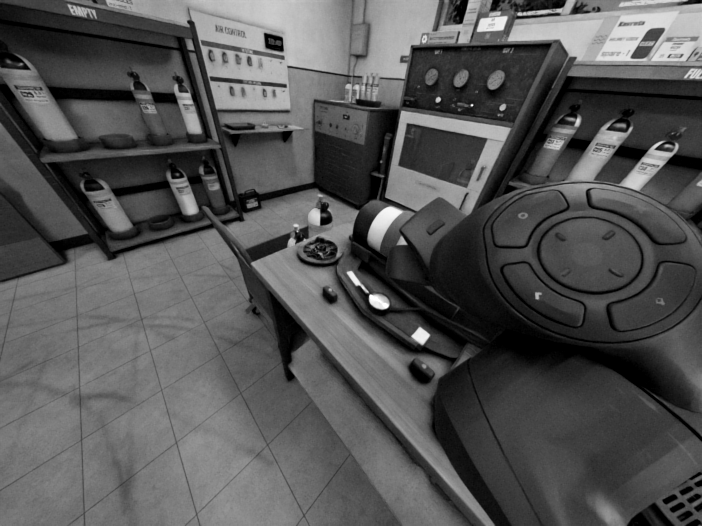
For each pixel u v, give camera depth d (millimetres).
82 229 1950
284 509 868
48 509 819
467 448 126
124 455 949
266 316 1391
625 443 101
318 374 1096
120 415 1056
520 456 114
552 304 87
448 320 539
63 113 1476
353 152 2670
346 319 573
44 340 1304
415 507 770
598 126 1682
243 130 2233
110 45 1596
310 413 1128
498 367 143
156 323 1452
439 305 566
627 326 79
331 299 605
